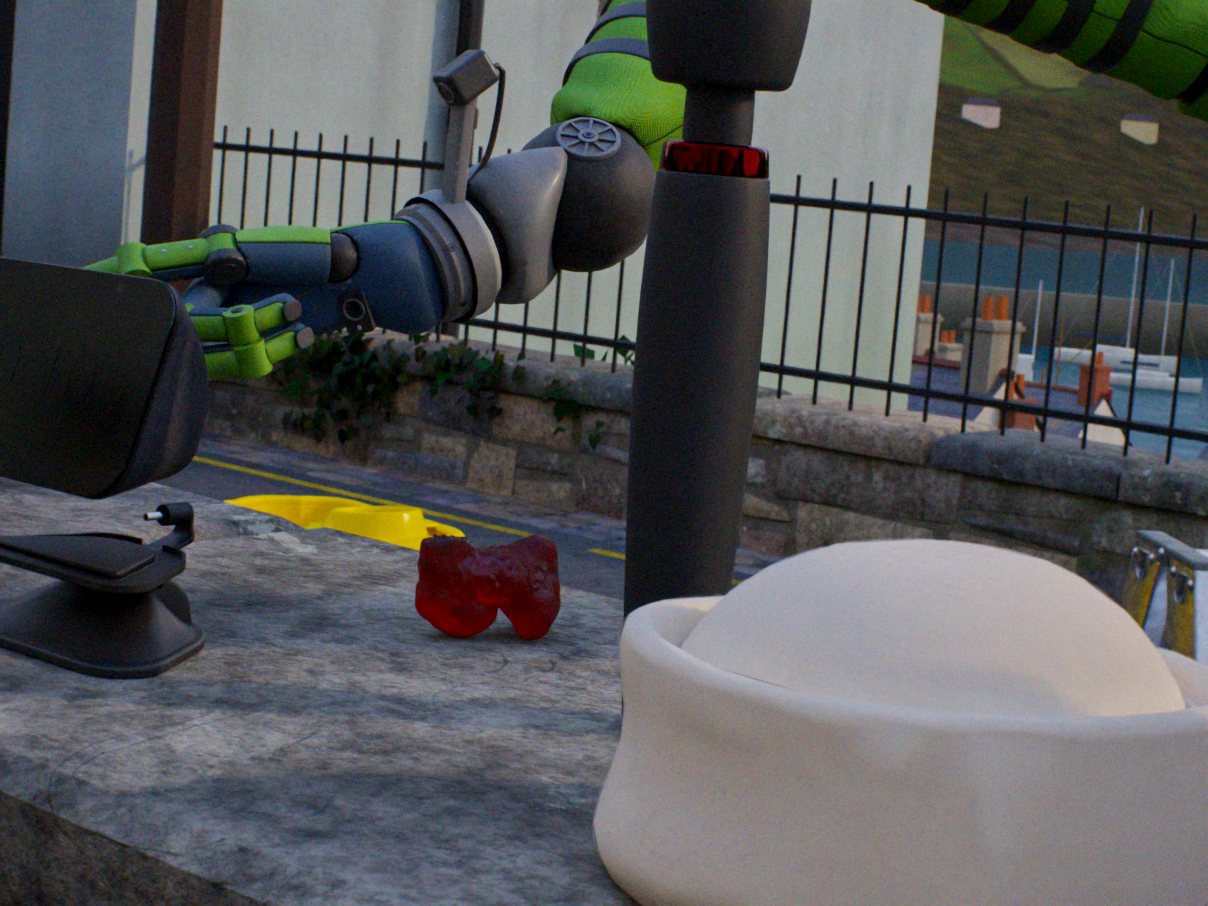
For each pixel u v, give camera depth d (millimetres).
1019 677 607
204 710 796
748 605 641
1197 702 672
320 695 830
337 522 3975
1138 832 596
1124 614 655
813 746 590
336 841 669
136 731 762
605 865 652
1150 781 596
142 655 843
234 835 666
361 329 1056
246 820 681
